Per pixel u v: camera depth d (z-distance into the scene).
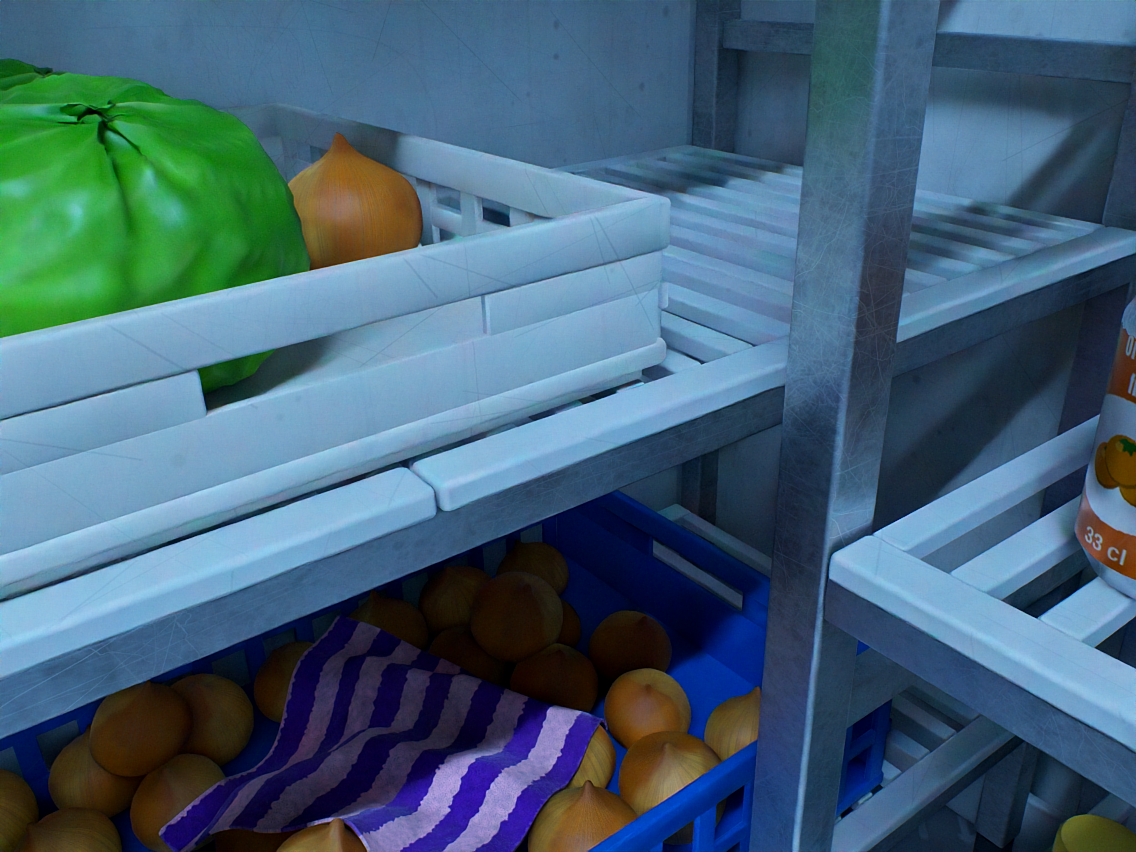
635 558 0.919
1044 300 0.606
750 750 0.621
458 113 0.832
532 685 0.774
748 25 0.883
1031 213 0.706
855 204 0.345
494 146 0.863
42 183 0.325
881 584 0.381
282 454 0.349
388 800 0.659
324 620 0.924
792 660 0.439
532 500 0.406
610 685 0.839
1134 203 0.659
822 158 0.351
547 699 0.769
